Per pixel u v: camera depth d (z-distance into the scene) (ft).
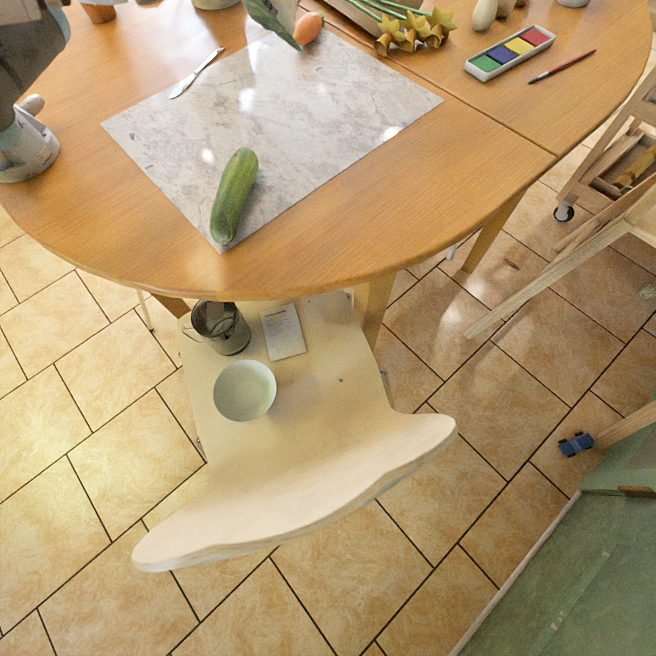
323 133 1.963
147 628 3.032
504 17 2.356
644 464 2.915
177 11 2.567
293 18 1.427
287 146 1.932
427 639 2.927
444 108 2.013
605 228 2.455
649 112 3.193
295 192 1.791
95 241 1.717
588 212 4.672
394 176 1.813
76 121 2.098
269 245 1.664
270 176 1.844
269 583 3.131
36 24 1.193
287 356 2.429
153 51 2.368
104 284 4.512
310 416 2.266
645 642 1.826
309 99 2.090
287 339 2.482
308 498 1.273
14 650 3.008
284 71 2.212
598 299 4.144
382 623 2.982
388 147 1.902
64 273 4.607
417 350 3.974
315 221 1.713
